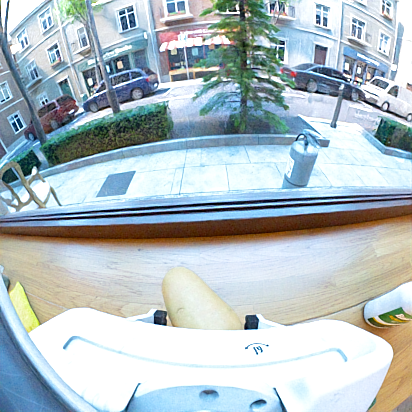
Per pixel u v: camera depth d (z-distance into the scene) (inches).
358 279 9.74
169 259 13.07
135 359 2.26
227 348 2.85
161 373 2.01
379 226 12.38
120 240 14.62
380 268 9.71
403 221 12.01
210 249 13.38
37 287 11.13
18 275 11.82
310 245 12.53
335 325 3.09
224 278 11.70
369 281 9.34
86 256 13.61
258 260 12.33
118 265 12.92
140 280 11.99
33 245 14.76
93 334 2.56
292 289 10.47
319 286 10.20
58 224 13.84
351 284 9.65
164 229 13.53
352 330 2.48
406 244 10.21
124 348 2.42
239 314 9.88
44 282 11.58
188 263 12.73
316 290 10.06
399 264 9.26
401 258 9.54
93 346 2.26
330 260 11.34
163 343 2.88
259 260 12.32
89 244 14.51
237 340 3.17
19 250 14.28
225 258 12.75
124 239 14.66
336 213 12.06
